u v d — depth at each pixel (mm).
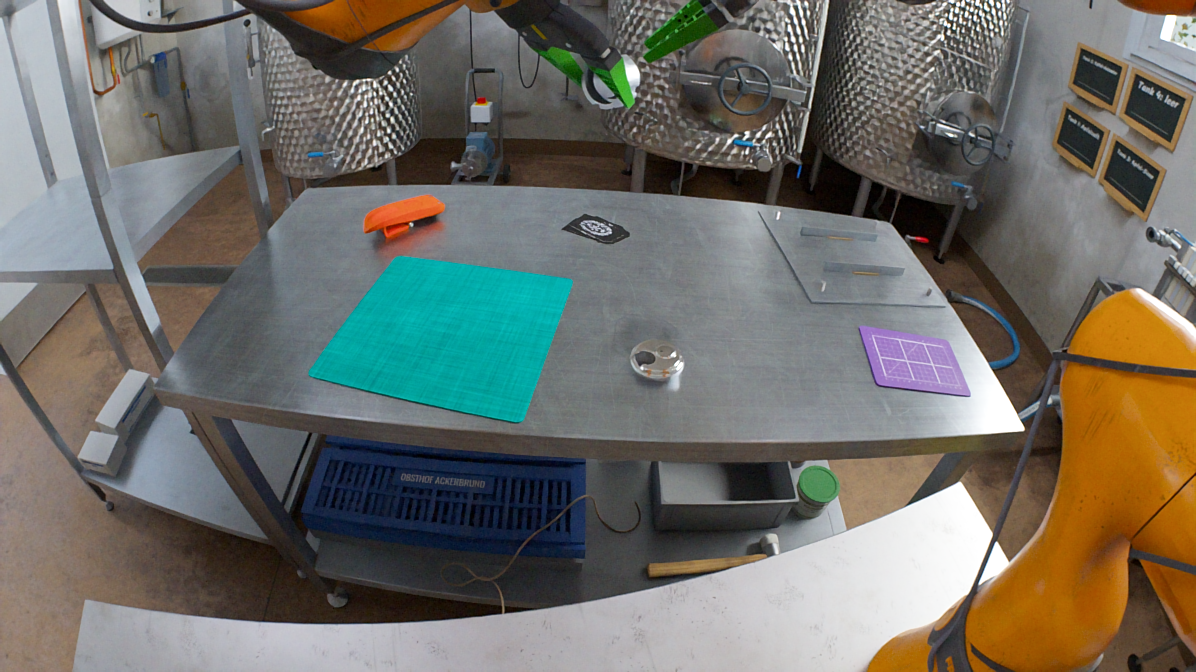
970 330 2161
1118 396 172
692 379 688
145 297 617
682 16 513
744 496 1219
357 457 1114
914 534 490
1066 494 206
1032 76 1860
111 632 304
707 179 3111
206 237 2416
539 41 481
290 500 1139
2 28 989
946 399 676
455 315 754
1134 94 1180
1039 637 196
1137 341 168
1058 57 1621
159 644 318
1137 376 162
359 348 690
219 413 613
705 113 1978
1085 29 1374
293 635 372
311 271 824
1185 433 127
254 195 950
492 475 1117
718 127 2015
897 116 2079
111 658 283
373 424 605
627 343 734
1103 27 1255
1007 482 1478
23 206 1418
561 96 3016
